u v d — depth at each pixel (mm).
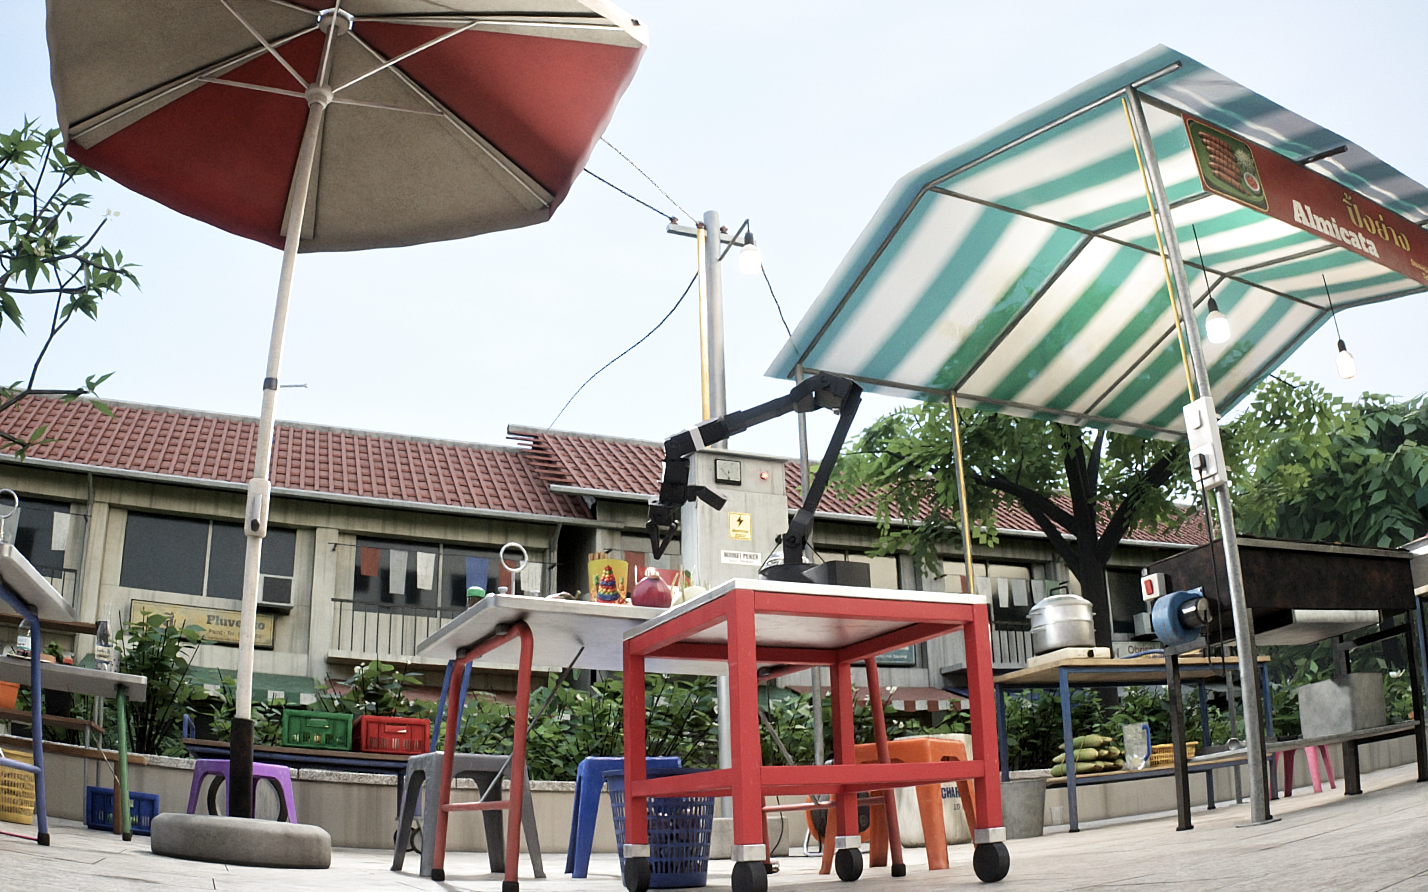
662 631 1848
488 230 3968
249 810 2430
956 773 1666
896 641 1976
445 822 2207
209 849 2186
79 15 2743
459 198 3920
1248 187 3229
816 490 1965
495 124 3609
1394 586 3113
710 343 4829
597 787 2573
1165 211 2984
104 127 3320
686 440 2022
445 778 2237
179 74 3246
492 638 2072
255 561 2644
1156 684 5324
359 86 3510
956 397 5478
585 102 3396
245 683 2532
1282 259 4568
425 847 2367
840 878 2028
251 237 3908
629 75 3216
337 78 3483
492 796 2749
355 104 3289
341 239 4054
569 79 3324
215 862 2183
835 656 2155
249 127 3541
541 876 2463
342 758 4235
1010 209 4409
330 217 3996
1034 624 4889
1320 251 4355
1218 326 4088
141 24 2915
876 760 2563
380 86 3515
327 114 3608
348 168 3799
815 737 4553
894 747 2388
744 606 1608
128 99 3255
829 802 2299
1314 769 4731
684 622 1768
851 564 1766
